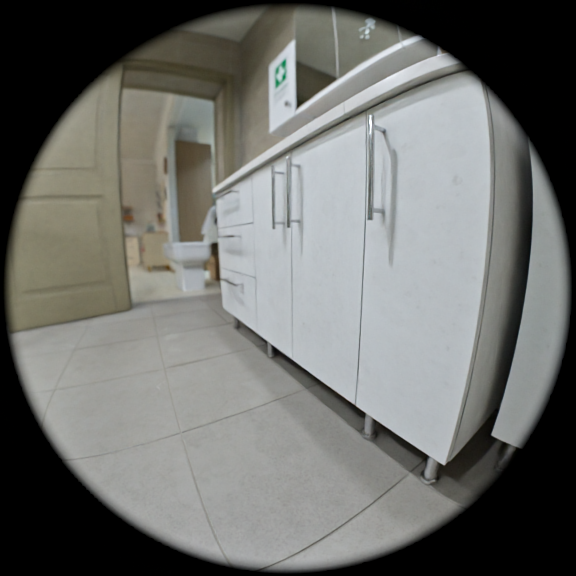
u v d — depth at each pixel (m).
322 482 0.535
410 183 0.432
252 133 2.057
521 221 0.433
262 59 1.779
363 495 0.494
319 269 0.687
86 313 1.737
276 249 0.887
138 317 1.802
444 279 0.401
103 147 1.659
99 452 0.581
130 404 0.805
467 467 0.528
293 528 0.427
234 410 0.799
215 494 0.501
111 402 0.807
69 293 1.638
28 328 1.443
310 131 0.622
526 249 0.482
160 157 5.131
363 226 0.539
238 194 1.142
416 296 0.450
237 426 0.725
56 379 0.912
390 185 0.468
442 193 0.385
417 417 0.466
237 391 0.906
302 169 0.704
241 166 2.328
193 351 1.242
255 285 1.087
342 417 0.760
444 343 0.410
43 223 1.456
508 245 0.396
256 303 1.097
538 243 0.380
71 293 1.648
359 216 0.545
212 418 0.758
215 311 1.961
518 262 0.451
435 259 0.411
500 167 0.337
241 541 0.396
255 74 1.908
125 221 6.115
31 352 1.127
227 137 2.213
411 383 0.474
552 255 0.360
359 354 0.591
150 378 0.981
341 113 0.523
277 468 0.577
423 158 0.403
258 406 0.823
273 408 0.810
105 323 1.655
